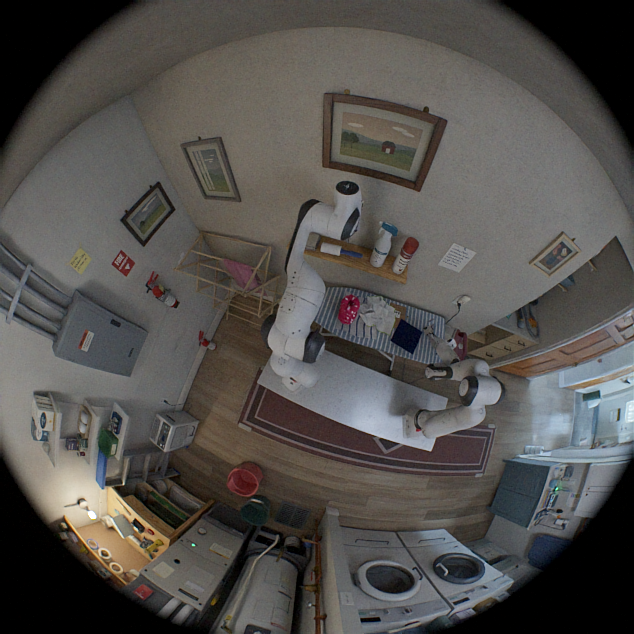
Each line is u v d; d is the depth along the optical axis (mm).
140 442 1087
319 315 1299
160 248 1116
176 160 801
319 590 343
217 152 725
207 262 1694
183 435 1398
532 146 260
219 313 2130
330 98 425
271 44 272
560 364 1143
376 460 1551
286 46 279
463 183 529
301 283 512
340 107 456
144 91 367
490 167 420
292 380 1077
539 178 324
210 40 177
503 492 970
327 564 585
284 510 1296
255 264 1650
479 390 529
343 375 1194
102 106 237
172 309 1403
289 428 1707
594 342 603
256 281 1343
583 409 1230
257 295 2289
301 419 1749
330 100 431
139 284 1018
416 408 1054
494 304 987
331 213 535
